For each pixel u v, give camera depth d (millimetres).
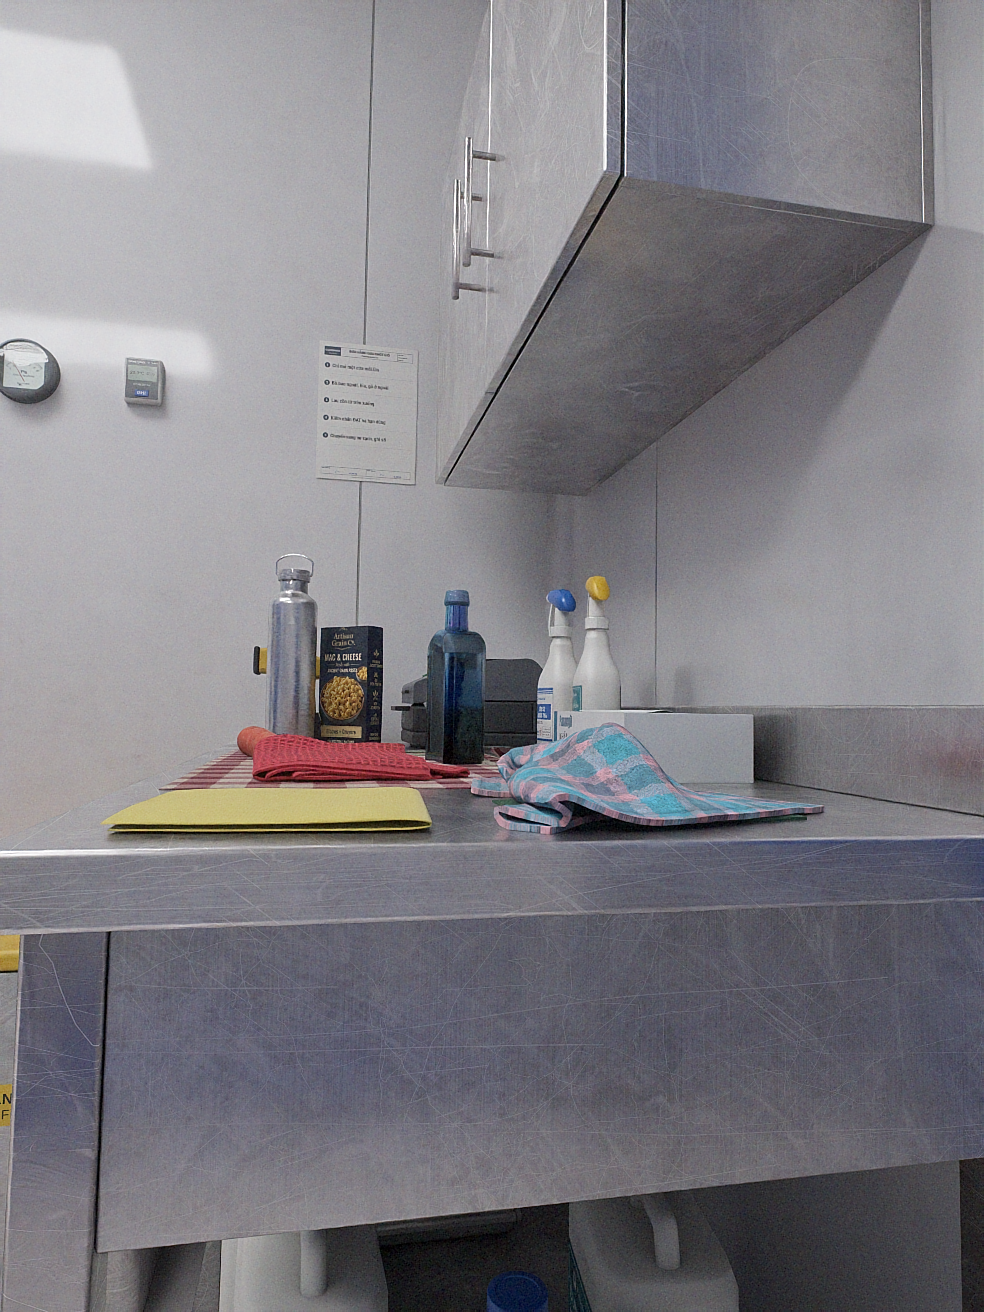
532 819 479
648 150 701
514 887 438
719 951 480
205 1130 418
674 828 503
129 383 1651
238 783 736
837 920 497
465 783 774
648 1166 464
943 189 746
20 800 1589
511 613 1809
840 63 745
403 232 1809
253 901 410
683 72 712
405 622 1761
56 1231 398
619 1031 465
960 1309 689
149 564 1662
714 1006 478
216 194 1732
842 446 880
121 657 1641
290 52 1781
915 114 758
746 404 1083
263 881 412
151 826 457
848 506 867
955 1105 506
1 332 1630
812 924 493
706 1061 475
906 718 667
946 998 509
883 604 809
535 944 458
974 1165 529
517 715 1470
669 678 1293
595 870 447
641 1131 465
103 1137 409
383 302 1791
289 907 414
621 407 1222
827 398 909
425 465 1789
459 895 431
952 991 510
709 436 1184
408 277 1806
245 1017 425
